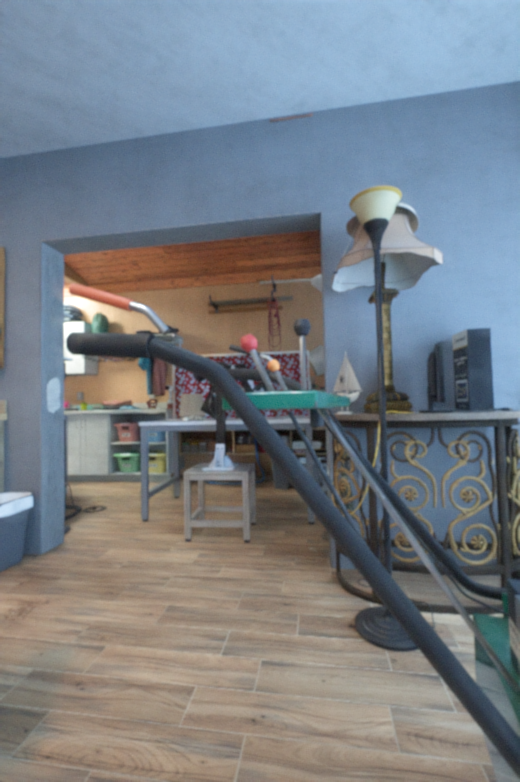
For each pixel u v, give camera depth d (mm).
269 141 2192
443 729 1020
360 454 948
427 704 1106
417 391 2005
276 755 955
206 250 4548
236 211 2209
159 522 2938
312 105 2113
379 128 2090
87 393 5284
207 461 4961
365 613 1540
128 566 2126
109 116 2159
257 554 2257
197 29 1674
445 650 404
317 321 4792
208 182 2245
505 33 1724
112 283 5245
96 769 928
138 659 1333
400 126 2072
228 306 4993
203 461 4970
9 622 1586
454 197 2011
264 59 1826
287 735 1012
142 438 2990
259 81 1949
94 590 1851
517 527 1657
